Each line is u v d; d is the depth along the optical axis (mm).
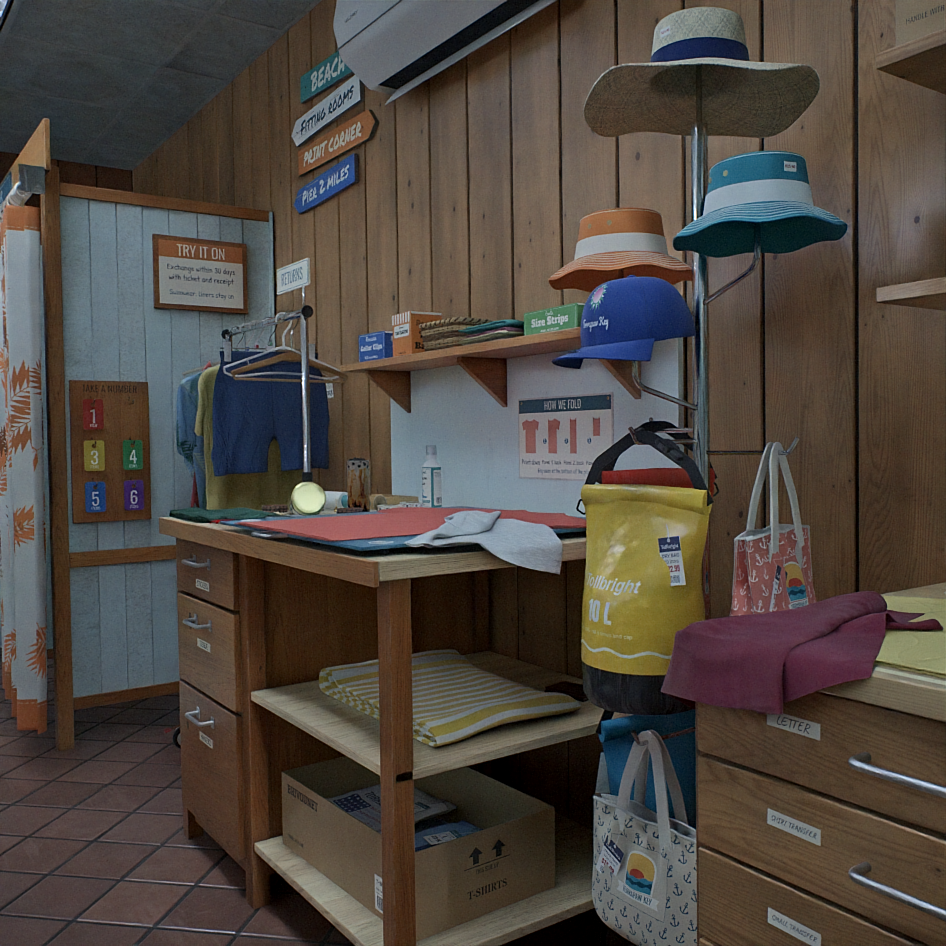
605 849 1612
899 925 948
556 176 2350
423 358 2511
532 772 2501
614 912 1584
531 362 2414
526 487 2447
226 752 2282
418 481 2892
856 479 1697
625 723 1732
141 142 4990
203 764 2428
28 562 3185
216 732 2338
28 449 3182
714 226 1532
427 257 2857
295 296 3657
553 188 2361
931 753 915
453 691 2059
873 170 1645
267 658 2237
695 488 1446
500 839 1878
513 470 2491
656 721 1759
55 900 2270
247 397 3100
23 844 2592
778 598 1467
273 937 2090
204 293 3644
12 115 4552
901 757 941
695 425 1613
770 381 1836
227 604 2247
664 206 2053
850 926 994
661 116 1743
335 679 2117
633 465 2120
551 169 2365
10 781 3080
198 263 3628
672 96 1680
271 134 3804
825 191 1724
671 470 1762
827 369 1732
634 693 1457
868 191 1654
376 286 3123
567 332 2024
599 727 1718
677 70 1674
